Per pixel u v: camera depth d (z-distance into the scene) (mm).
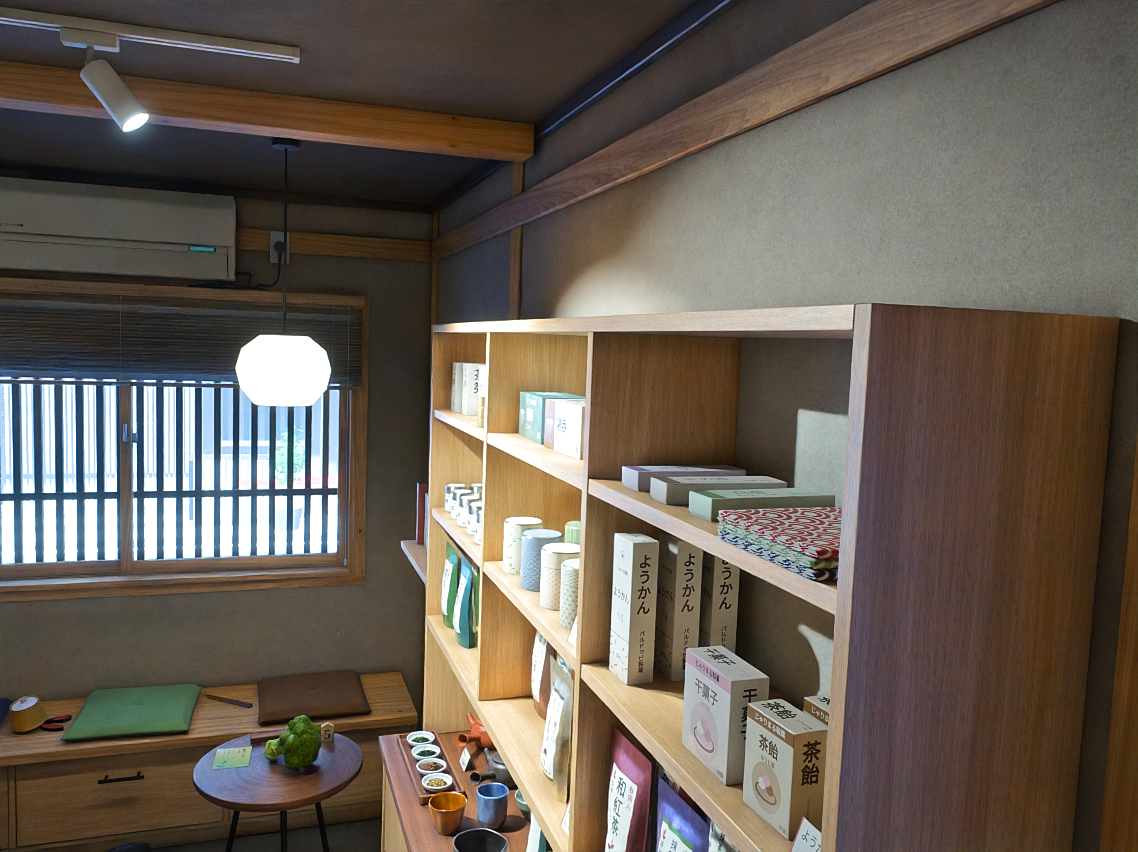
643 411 1239
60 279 3239
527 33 1568
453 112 2132
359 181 3132
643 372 1234
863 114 1036
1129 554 708
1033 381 700
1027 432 703
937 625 693
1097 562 743
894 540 672
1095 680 744
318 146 2575
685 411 1260
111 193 3082
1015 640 719
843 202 1071
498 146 2198
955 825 718
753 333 921
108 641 3411
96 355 3268
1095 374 719
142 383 3313
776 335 986
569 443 1460
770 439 1202
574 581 1377
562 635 1364
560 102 2008
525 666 1853
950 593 694
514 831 1954
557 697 1458
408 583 3759
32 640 3328
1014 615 716
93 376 3272
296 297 3450
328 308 3536
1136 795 701
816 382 1103
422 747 2284
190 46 1653
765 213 1237
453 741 2379
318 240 3497
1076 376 713
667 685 1178
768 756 843
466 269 3068
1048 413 708
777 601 1183
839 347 1060
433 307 3623
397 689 3586
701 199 1419
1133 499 705
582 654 1245
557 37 1583
